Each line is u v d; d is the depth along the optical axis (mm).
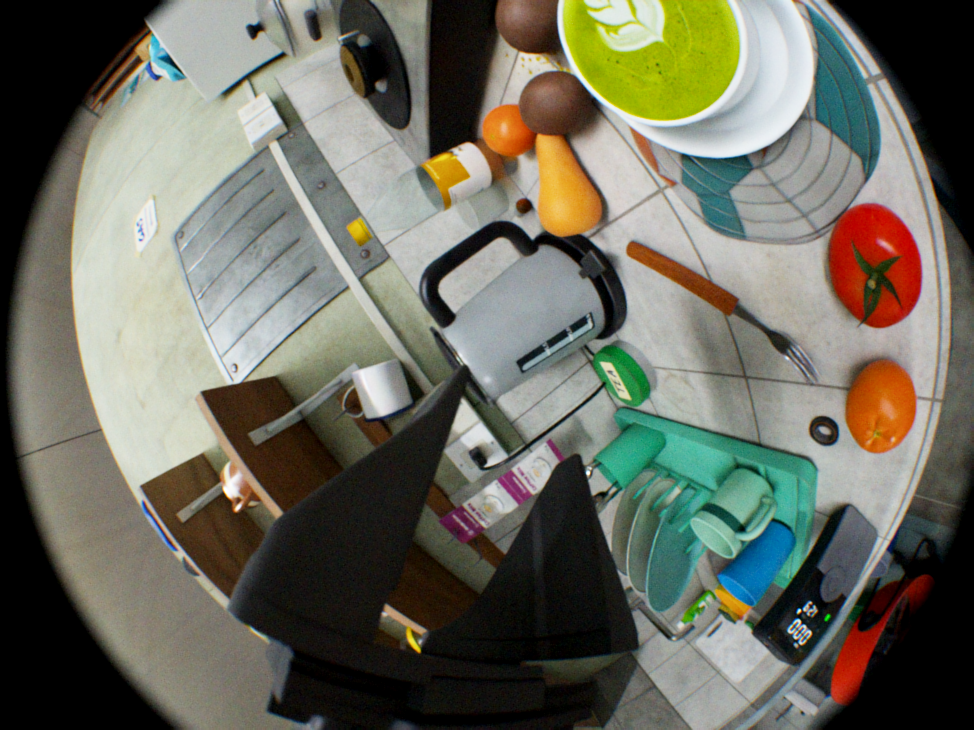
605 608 60
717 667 407
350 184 440
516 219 437
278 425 344
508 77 215
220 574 257
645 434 441
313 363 457
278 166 403
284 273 429
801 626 77
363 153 440
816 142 58
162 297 355
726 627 515
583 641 56
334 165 429
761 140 80
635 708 436
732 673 340
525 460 483
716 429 309
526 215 404
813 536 177
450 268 319
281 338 433
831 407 133
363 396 401
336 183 438
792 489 198
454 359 318
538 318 321
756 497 226
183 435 384
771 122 69
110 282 279
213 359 404
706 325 241
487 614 85
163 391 366
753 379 215
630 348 382
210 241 379
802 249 111
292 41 199
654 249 245
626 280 314
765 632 100
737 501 237
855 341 95
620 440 457
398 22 134
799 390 164
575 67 107
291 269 432
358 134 433
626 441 447
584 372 554
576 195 232
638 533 421
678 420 386
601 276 316
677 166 160
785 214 108
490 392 341
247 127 337
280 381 443
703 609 636
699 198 163
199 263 376
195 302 379
